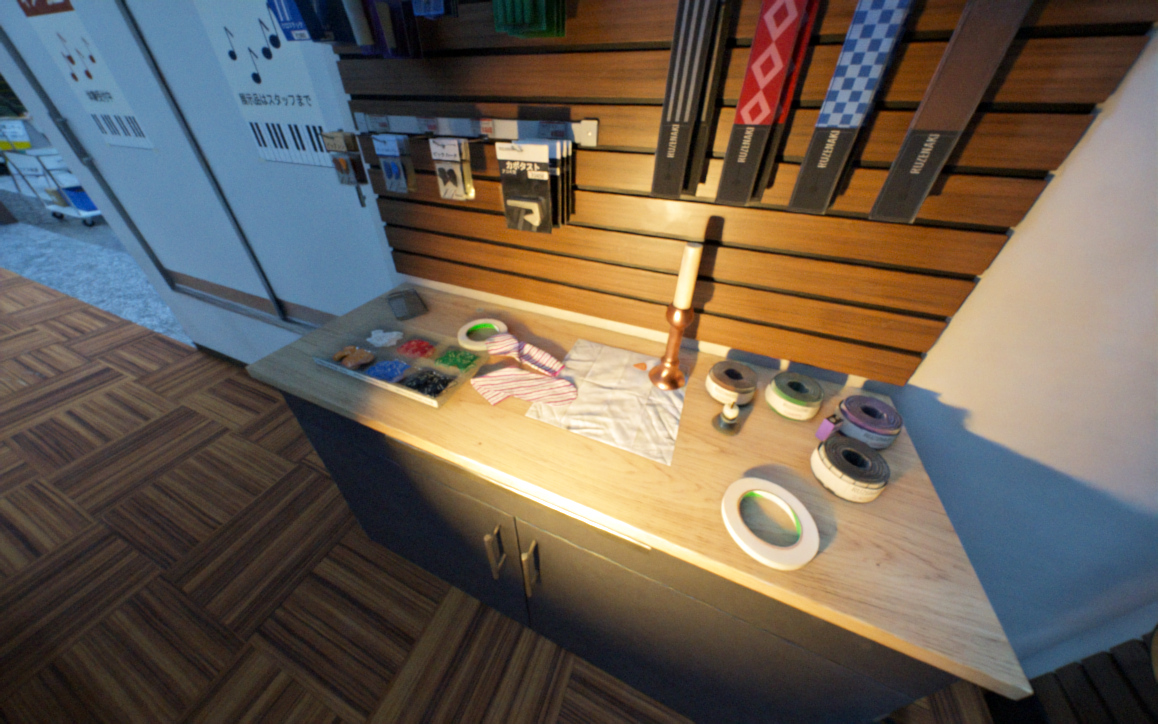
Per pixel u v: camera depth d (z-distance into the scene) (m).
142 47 1.079
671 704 0.853
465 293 1.019
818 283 0.627
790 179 0.567
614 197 0.692
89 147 1.499
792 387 0.667
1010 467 0.677
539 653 1.006
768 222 0.610
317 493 1.403
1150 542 0.648
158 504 1.358
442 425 0.620
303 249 1.306
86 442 1.594
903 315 0.602
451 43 0.666
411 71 0.724
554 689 0.945
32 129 5.237
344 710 0.909
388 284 1.215
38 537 1.252
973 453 0.691
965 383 0.635
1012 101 0.439
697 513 0.493
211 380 1.947
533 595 0.846
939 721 0.905
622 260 0.753
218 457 1.536
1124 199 0.457
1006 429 0.647
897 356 0.637
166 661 0.983
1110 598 0.730
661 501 0.508
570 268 0.813
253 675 0.962
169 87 1.145
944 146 0.423
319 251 1.274
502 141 0.736
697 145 0.554
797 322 0.676
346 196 1.079
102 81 1.228
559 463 0.558
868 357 0.657
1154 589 0.687
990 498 0.722
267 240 1.369
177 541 1.247
